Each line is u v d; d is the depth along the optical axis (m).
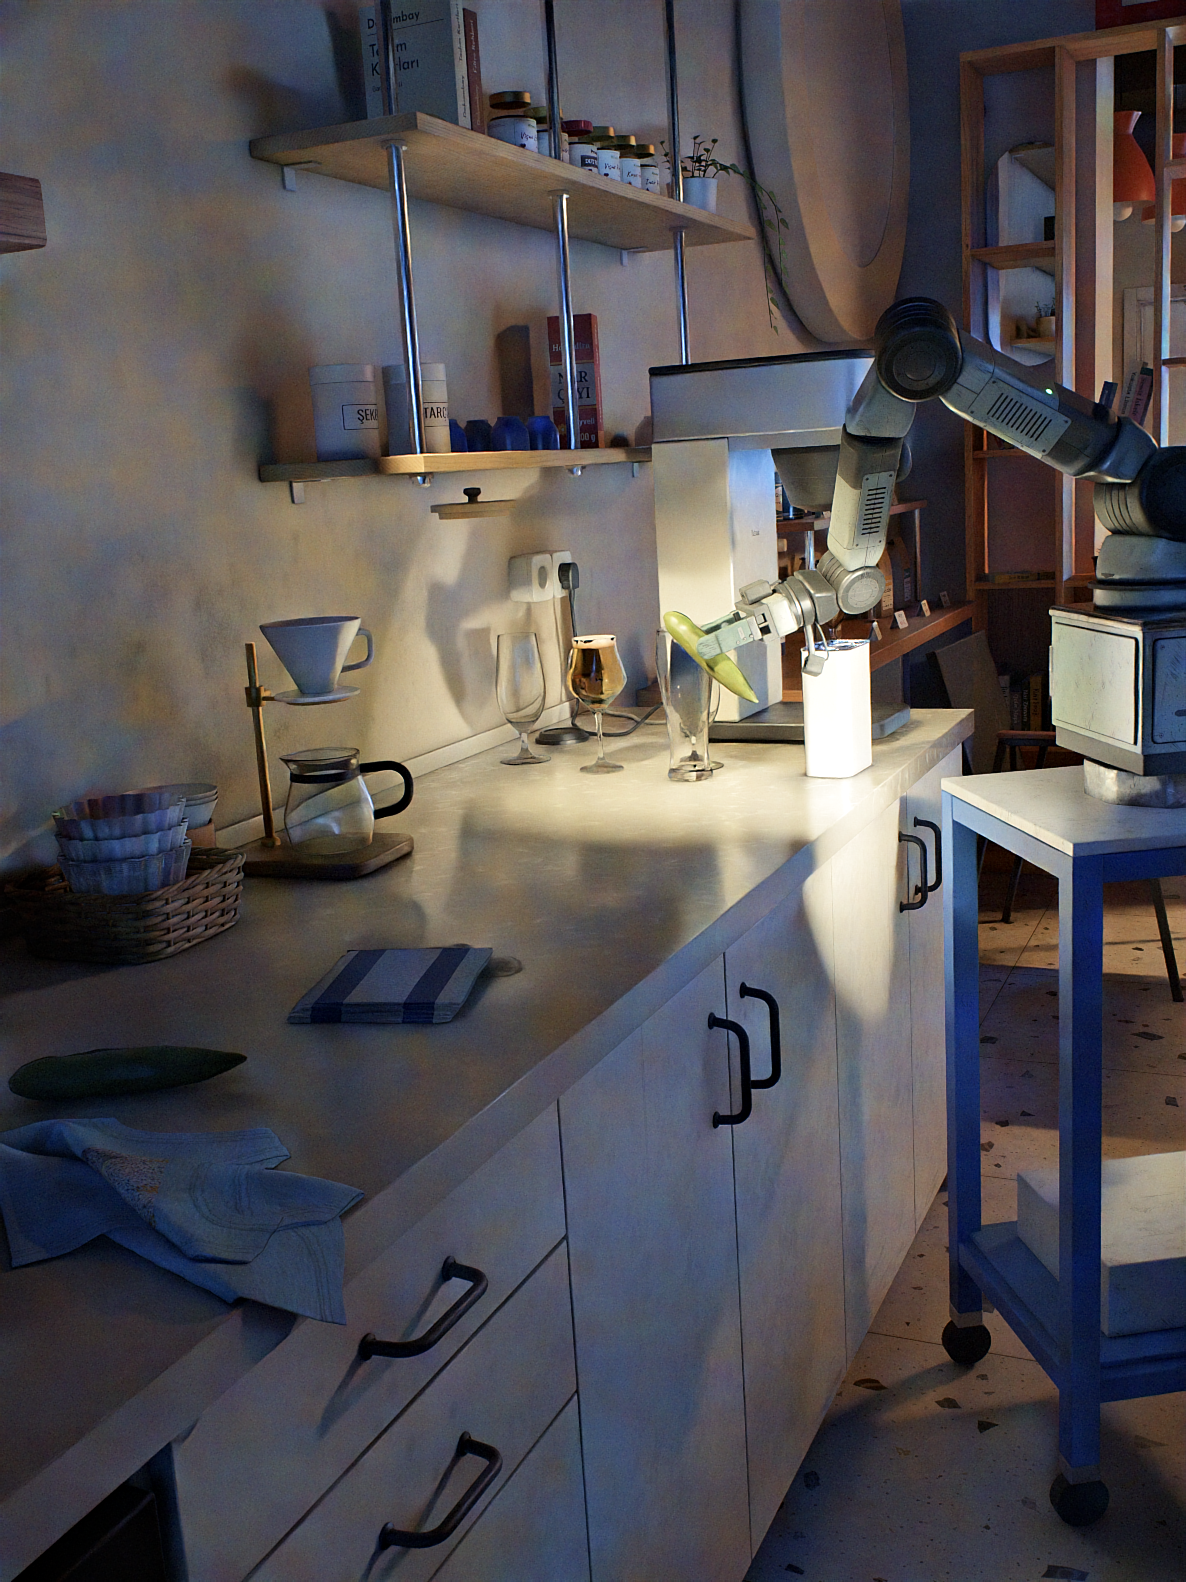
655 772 2.363
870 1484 2.112
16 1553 0.738
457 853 1.932
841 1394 2.318
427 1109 1.153
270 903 1.753
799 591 2.073
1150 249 8.048
